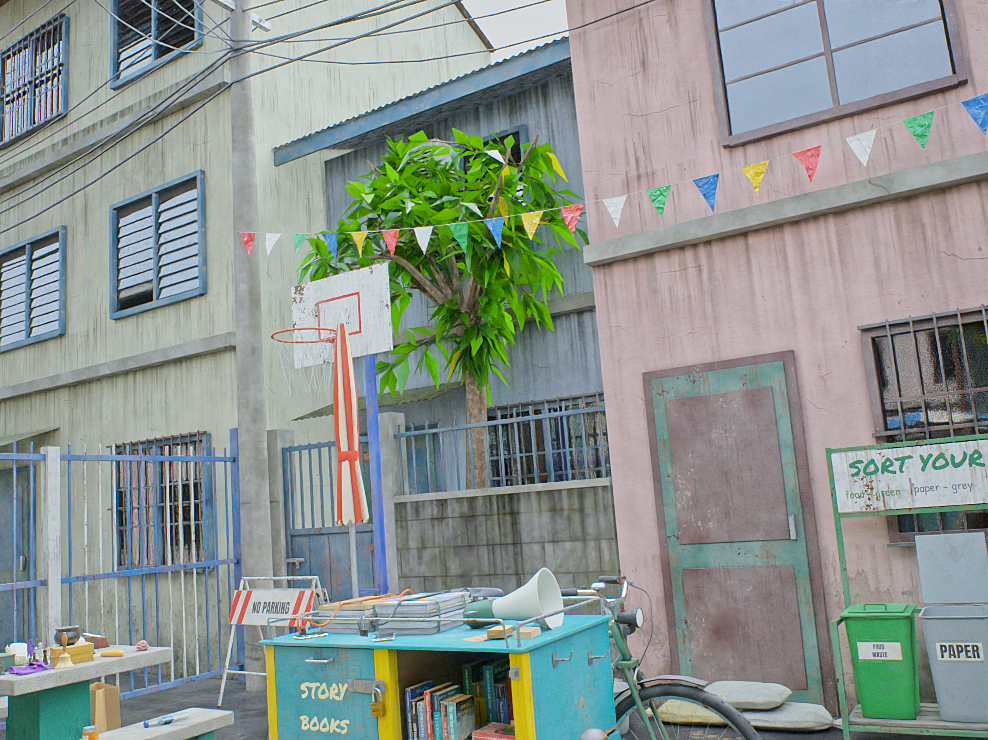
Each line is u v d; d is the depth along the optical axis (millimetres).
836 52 5081
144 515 8049
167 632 7744
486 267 6459
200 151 8102
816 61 5139
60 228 9135
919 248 4753
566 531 5742
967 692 3955
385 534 6528
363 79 9718
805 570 4863
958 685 3976
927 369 4675
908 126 4599
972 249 4611
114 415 8433
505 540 5981
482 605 2775
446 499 6271
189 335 7940
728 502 5122
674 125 5594
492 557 6024
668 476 5341
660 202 5316
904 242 4797
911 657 4110
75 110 9305
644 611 5407
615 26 5887
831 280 4989
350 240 6707
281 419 7861
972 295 4592
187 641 7593
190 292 7897
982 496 4318
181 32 8427
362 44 9797
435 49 11196
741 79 5351
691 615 5176
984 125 4433
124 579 8132
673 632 5245
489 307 6606
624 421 5595
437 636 2693
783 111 5220
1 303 9740
